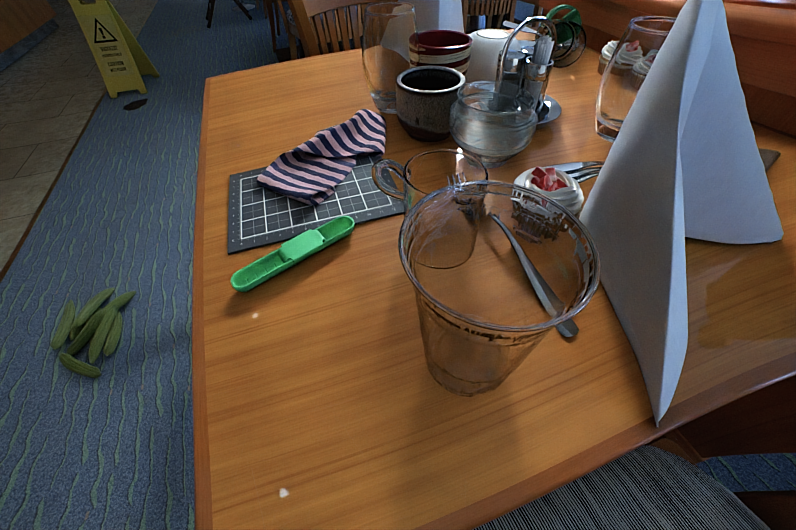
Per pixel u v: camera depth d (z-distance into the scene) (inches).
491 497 7.95
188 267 52.79
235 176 16.55
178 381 40.82
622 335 10.54
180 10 170.01
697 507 15.67
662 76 8.56
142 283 51.02
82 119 90.00
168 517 31.70
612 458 8.36
